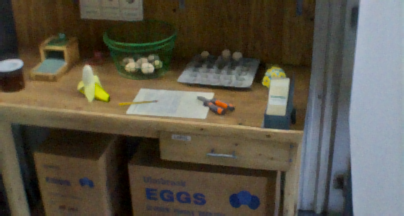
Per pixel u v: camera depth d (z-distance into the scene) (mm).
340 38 2465
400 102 855
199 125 2013
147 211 2405
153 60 2436
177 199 2357
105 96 2130
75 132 2530
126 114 2058
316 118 2644
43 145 2416
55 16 2553
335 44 2464
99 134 2522
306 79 2378
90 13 2521
